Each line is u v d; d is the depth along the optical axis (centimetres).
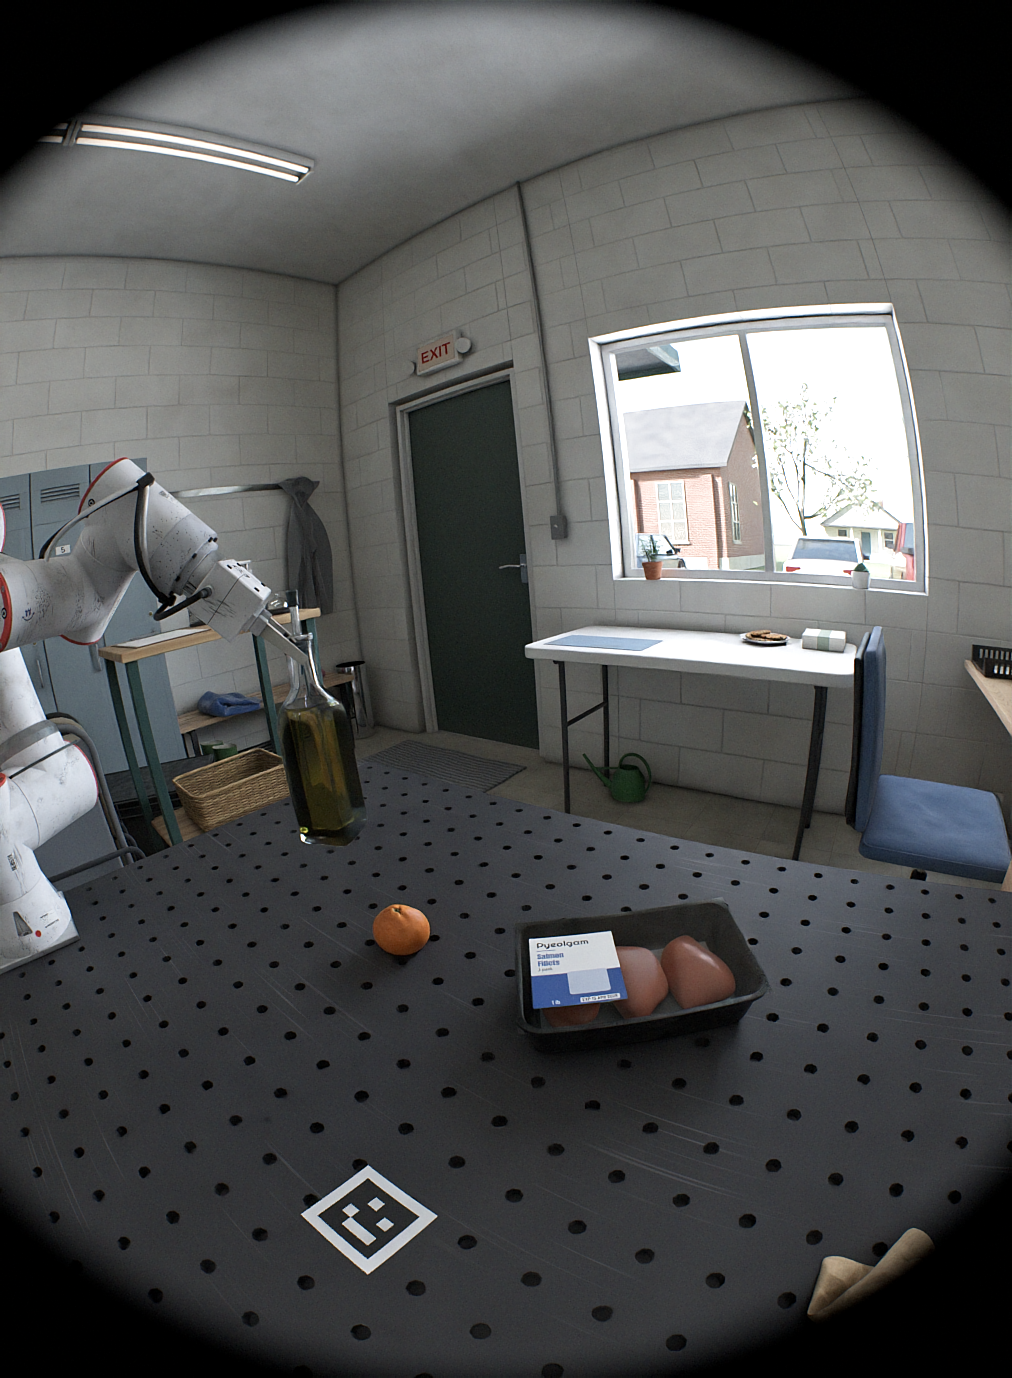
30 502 156.6
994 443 112.8
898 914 44.3
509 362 240.3
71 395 186.1
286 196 176.1
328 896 63.7
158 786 120.6
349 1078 35.8
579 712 268.1
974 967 32.3
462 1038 40.7
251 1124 29.6
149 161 111.6
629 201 166.0
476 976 48.8
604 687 239.6
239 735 302.7
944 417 123.6
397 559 323.2
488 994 46.2
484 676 316.3
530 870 67.3
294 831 81.8
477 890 63.9
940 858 85.6
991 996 28.0
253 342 263.1
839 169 102.1
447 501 300.2
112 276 178.1
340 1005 44.9
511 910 59.4
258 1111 31.1
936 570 144.4
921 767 163.6
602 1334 13.0
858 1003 34.9
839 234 118.6
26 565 34.1
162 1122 27.7
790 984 40.6
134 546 39.3
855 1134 22.3
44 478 158.1
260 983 47.2
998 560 125.2
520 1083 35.2
